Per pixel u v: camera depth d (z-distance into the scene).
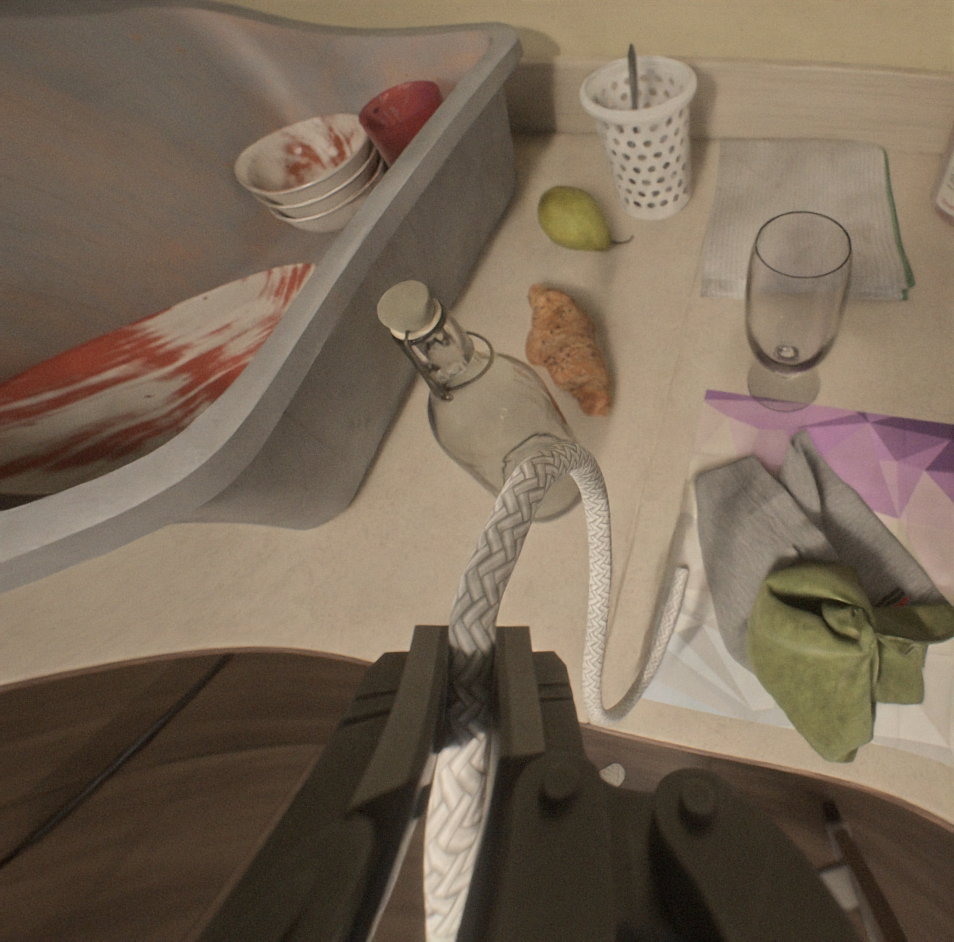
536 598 0.377
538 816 0.064
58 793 1.140
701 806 0.066
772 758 0.310
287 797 1.055
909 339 0.479
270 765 1.083
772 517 0.366
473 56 0.539
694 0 0.558
